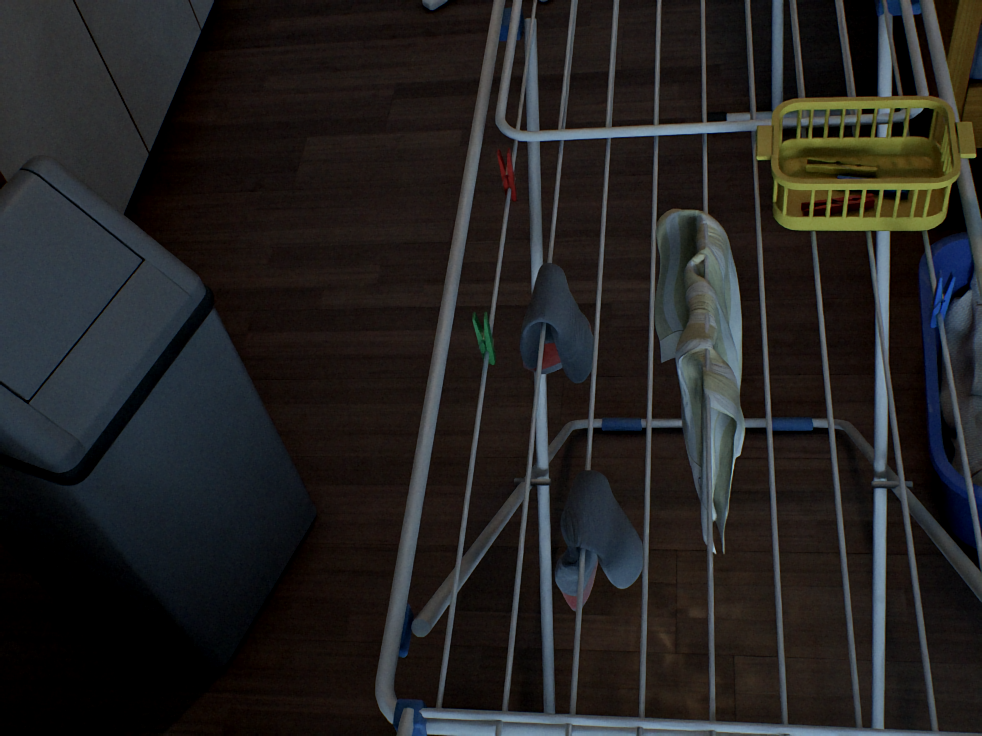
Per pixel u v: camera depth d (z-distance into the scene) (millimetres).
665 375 2229
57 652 2056
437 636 1960
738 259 2386
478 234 2551
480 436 2207
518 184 2632
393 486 2166
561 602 1963
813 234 1187
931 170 1211
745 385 2184
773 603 1902
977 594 1047
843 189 1130
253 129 2914
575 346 1213
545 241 2505
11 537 1854
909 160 1225
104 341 1542
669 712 1815
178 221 2737
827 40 2780
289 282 2550
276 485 1975
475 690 1889
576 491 1027
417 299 2457
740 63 2777
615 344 2296
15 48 2251
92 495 1549
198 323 1652
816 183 1131
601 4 3014
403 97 2899
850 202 1187
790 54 2768
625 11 2979
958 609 1846
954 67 2059
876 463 1515
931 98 1180
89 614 2043
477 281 2462
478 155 1348
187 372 1668
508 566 2022
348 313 2463
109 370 1537
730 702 1810
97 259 1563
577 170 2631
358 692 1919
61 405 1490
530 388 2260
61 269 1531
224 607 1918
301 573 2079
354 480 2189
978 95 2101
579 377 1250
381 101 2903
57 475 1498
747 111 2665
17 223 1511
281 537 2034
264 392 2361
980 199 2384
